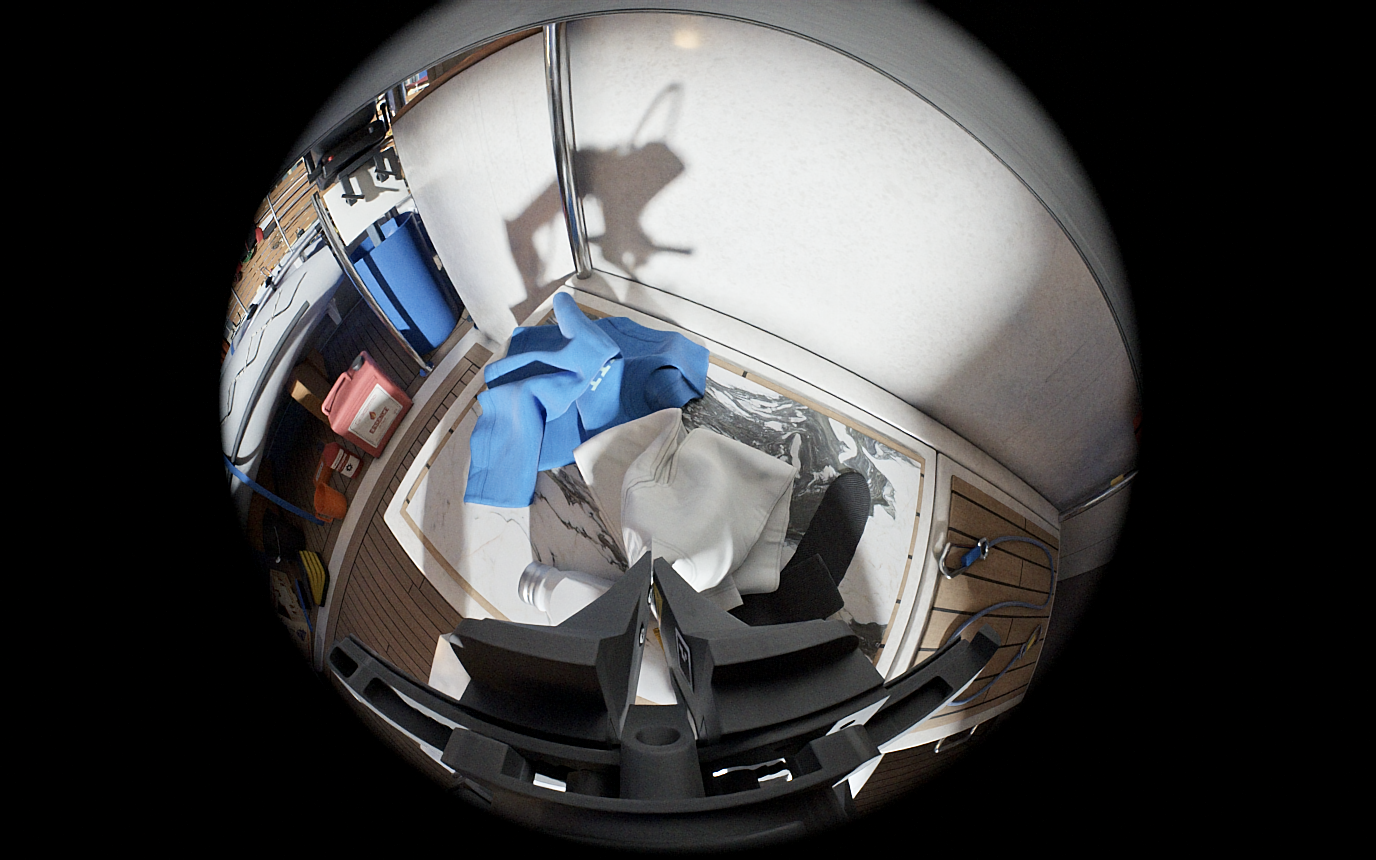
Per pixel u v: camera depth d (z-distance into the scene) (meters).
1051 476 0.213
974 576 0.195
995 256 0.141
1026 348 0.167
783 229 0.258
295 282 0.275
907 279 0.224
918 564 0.221
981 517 0.237
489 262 0.548
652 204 0.299
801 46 0.098
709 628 0.054
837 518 0.245
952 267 0.182
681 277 0.374
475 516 0.224
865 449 0.288
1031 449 0.228
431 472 0.238
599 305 0.380
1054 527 0.204
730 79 0.149
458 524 0.217
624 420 0.270
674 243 0.334
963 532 0.230
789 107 0.154
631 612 0.061
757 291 0.338
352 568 0.431
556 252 0.435
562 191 0.283
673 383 0.271
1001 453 0.279
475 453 0.249
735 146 0.207
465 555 0.202
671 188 0.272
